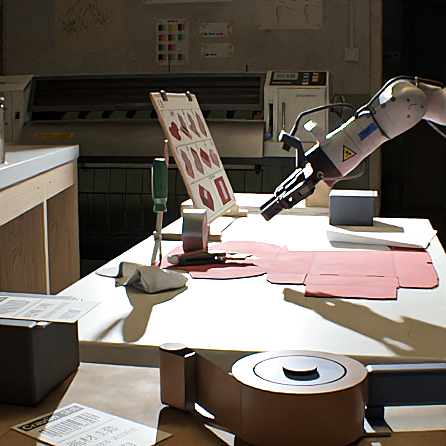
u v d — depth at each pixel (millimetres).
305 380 614
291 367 633
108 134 3645
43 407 693
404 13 7706
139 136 3615
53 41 5175
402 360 939
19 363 687
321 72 3595
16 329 682
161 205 1475
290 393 587
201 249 1491
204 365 672
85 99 3996
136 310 1160
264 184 5078
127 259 1540
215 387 655
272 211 1434
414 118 1387
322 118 3507
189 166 1793
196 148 1924
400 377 657
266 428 598
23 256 2101
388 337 1022
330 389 593
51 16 5152
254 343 1002
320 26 4871
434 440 621
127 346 996
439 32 7843
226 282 1345
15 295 793
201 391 681
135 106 3683
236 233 1850
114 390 741
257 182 5083
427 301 1208
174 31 5030
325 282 1331
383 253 1587
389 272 1407
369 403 662
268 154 3576
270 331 1055
